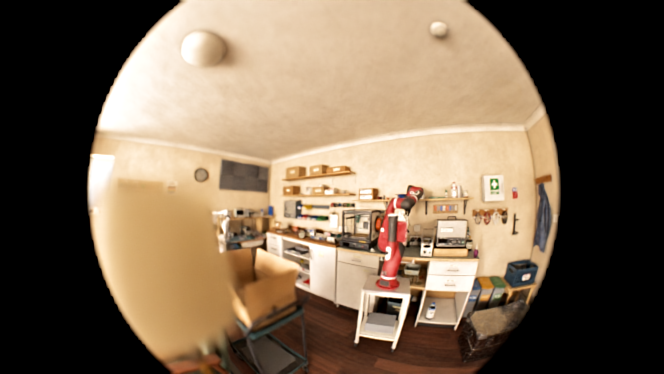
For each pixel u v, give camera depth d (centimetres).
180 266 14.0
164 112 107.1
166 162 183.3
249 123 178.6
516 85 44.2
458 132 152.6
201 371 30.9
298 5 42.9
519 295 66.7
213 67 76.5
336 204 249.5
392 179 209.6
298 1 40.3
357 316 158.6
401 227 113.2
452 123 148.6
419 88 104.6
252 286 59.6
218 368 36.6
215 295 18.1
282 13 47.1
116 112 57.2
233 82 99.8
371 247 173.5
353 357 92.1
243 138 225.0
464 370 34.0
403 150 201.0
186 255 15.5
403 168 200.7
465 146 148.0
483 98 84.4
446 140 164.2
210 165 255.9
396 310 139.0
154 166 164.4
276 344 93.9
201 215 20.4
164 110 103.8
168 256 12.8
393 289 106.1
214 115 145.1
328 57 84.8
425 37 52.8
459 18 28.0
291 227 318.9
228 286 22.9
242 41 61.6
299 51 78.4
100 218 5.9
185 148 211.8
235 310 21.7
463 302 97.5
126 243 8.2
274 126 193.9
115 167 98.0
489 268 114.1
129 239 8.7
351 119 177.6
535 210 75.6
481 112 105.9
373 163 227.4
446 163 165.0
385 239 132.8
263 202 357.0
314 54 81.9
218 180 270.2
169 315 9.6
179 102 102.1
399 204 136.0
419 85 100.8
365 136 226.9
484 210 129.3
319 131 214.7
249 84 106.8
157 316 8.1
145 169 150.0
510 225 102.9
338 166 241.0
